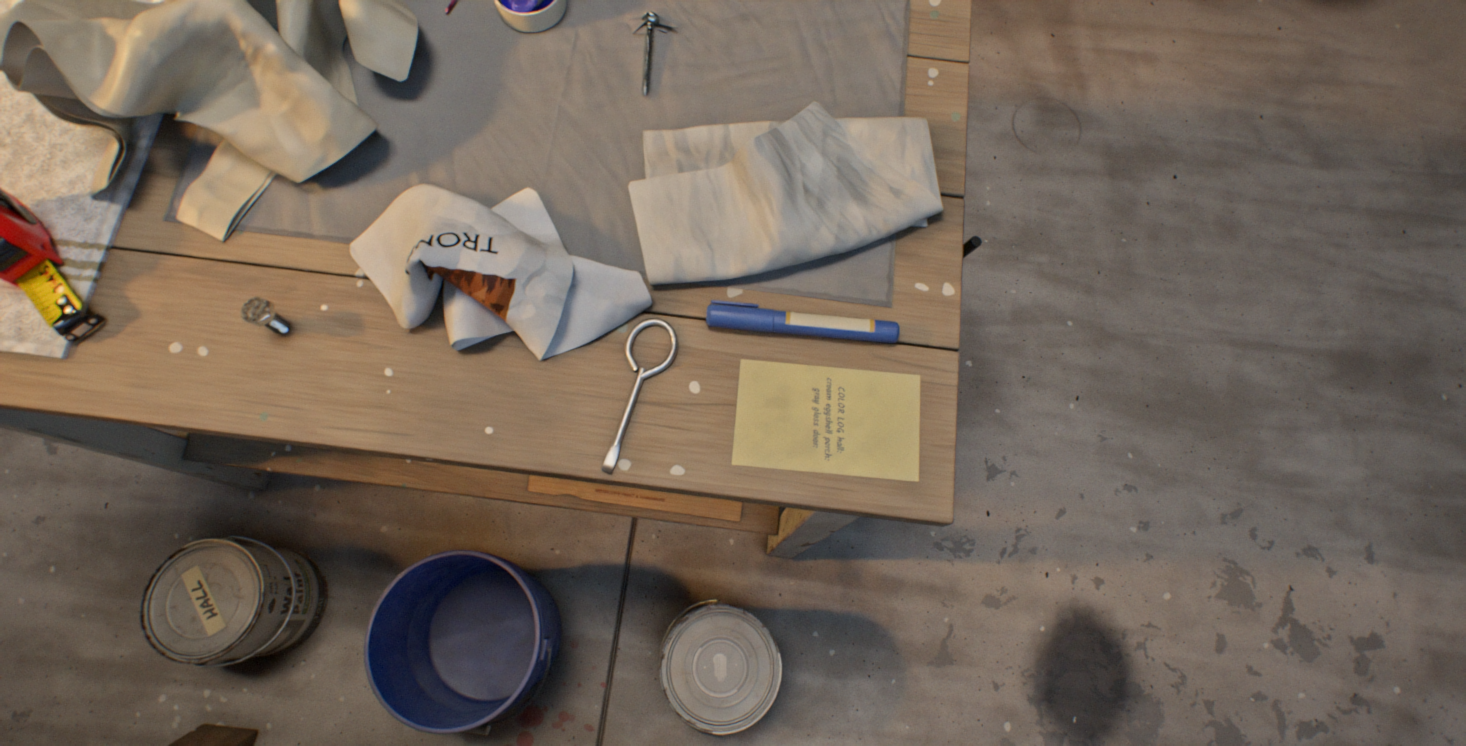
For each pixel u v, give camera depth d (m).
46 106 0.539
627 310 0.535
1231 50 1.600
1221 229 1.475
